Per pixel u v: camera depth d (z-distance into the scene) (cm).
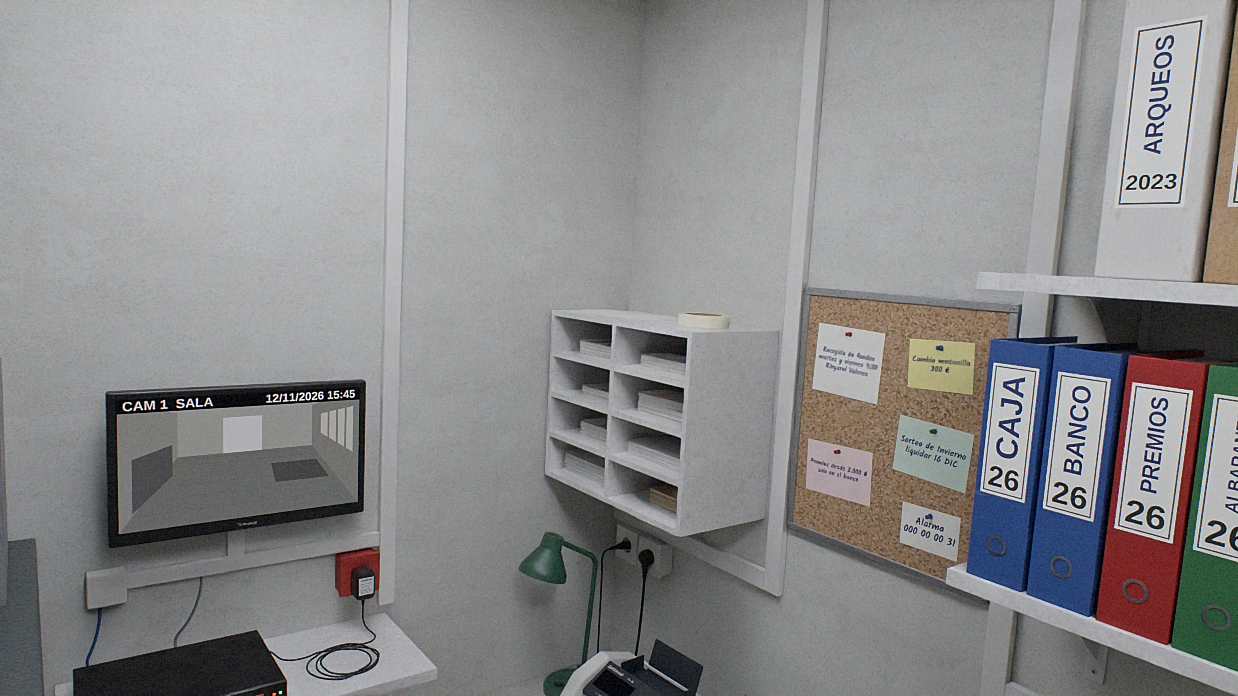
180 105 142.2
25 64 128.6
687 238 188.5
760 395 165.3
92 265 137.3
